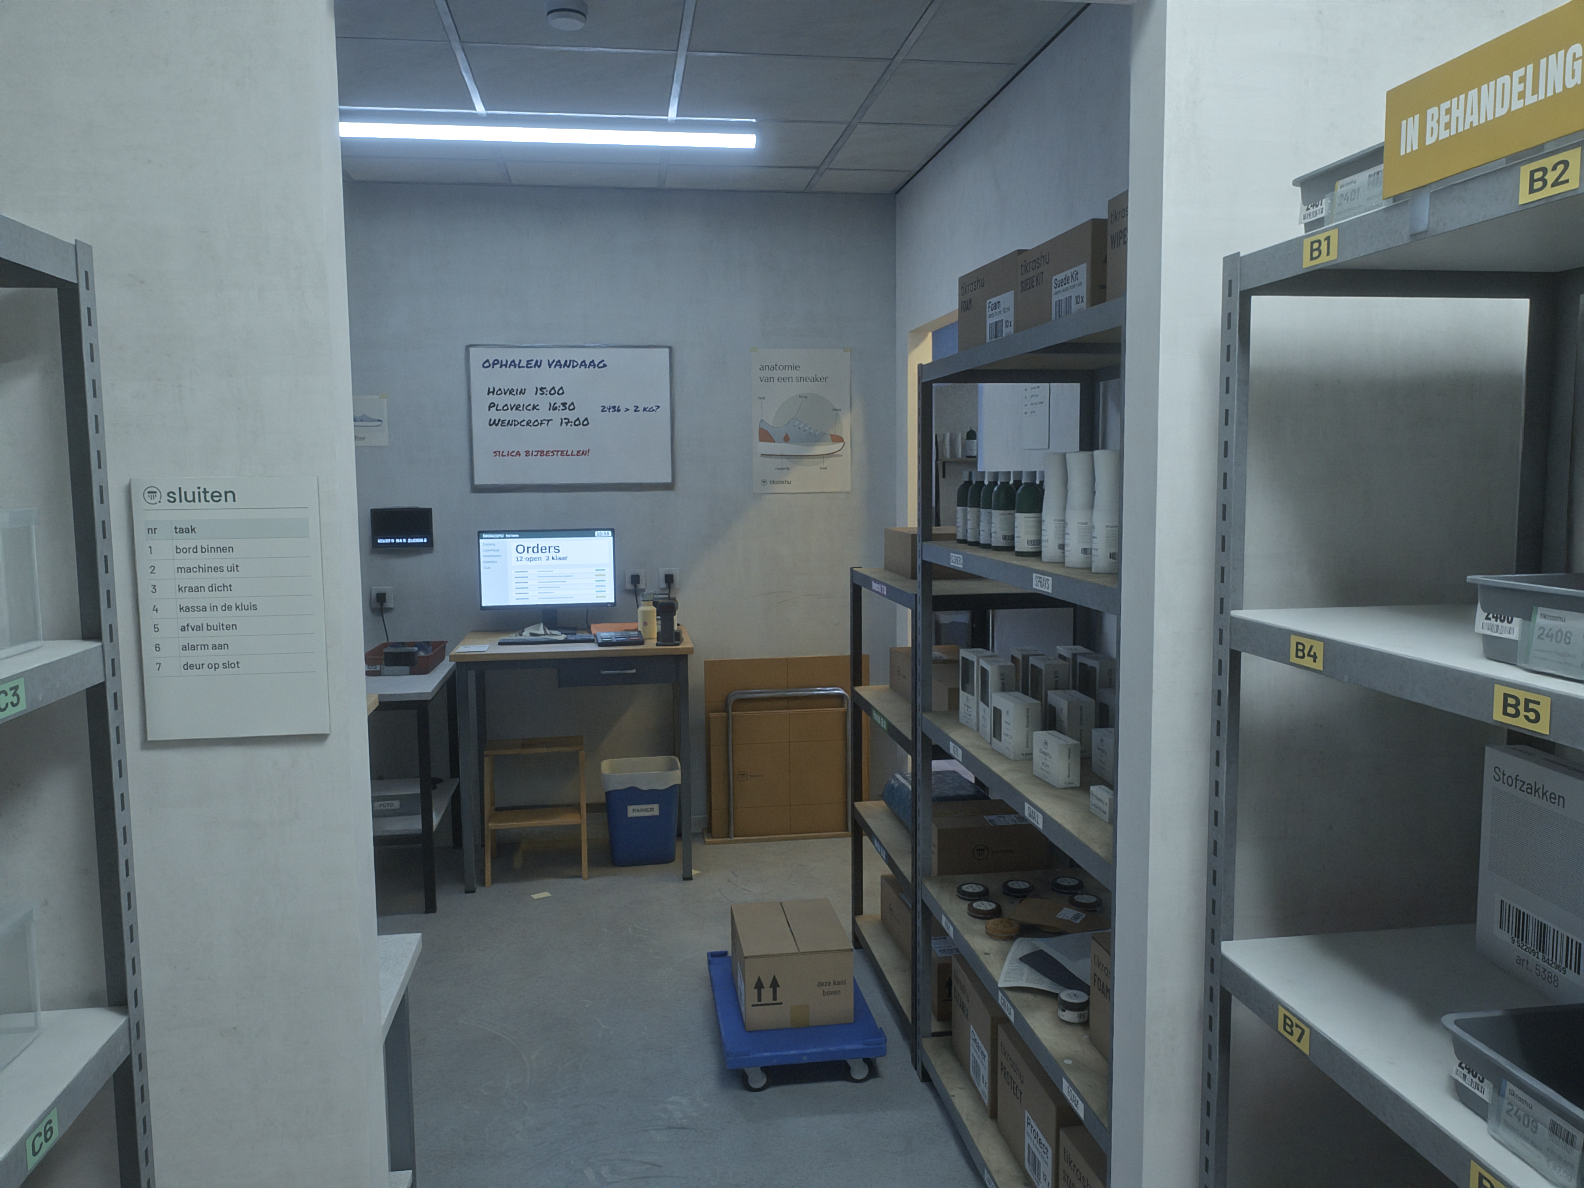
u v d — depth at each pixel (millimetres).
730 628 4986
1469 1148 1039
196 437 1325
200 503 1325
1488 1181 1012
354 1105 1424
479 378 4724
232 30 1290
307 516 1343
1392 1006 1309
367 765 1474
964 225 3975
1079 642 2959
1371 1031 1252
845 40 3126
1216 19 1447
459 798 4839
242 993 1392
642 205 4766
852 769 3754
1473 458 1555
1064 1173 2178
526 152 4189
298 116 1308
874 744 5127
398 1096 1935
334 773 1383
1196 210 1467
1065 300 2138
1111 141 2801
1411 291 1444
